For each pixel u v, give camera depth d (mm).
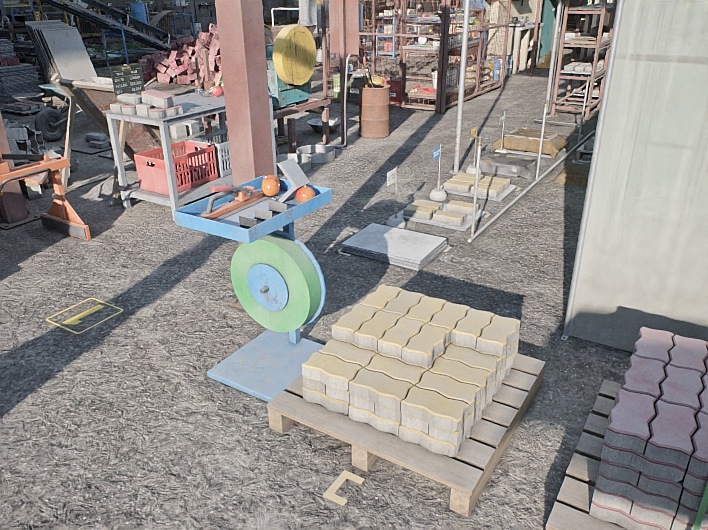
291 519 2096
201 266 3971
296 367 2870
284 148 6760
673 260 2731
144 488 2231
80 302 3539
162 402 2688
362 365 2411
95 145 6748
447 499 2171
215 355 3023
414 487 2223
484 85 9868
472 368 2380
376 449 2230
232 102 2987
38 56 9433
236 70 2898
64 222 4450
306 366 2408
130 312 3426
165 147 4464
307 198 2615
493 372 2370
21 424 2563
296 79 6305
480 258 4044
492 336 2481
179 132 7214
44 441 2466
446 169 5950
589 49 13297
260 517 2106
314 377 2416
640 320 2914
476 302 3493
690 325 2797
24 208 4742
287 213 2444
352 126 7749
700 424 1802
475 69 9245
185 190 4883
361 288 3666
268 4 25104
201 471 2306
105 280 3798
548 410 2613
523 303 3477
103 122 5614
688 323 2798
